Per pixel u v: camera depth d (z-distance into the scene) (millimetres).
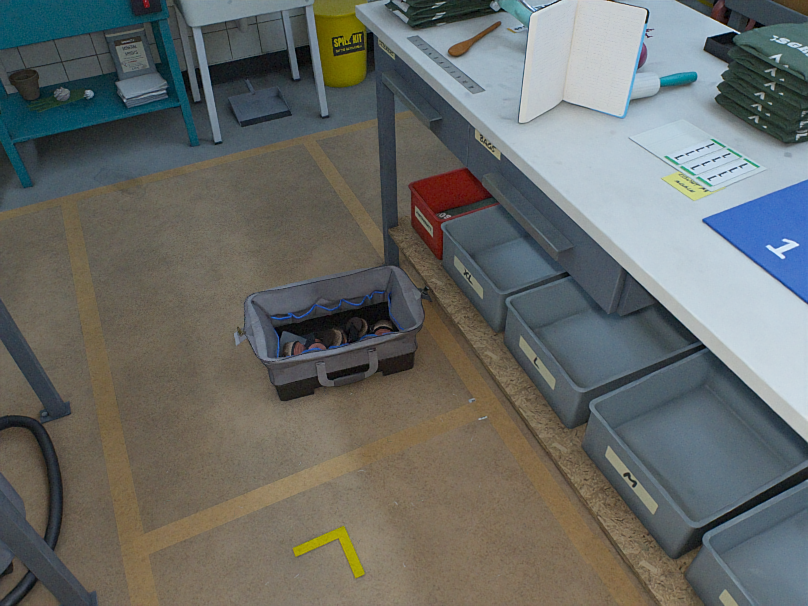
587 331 1845
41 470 1782
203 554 1612
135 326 2158
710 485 1504
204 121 3087
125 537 1644
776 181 1147
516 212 1260
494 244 2096
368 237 2466
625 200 1112
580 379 1726
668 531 1355
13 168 2829
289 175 2762
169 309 2212
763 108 1253
